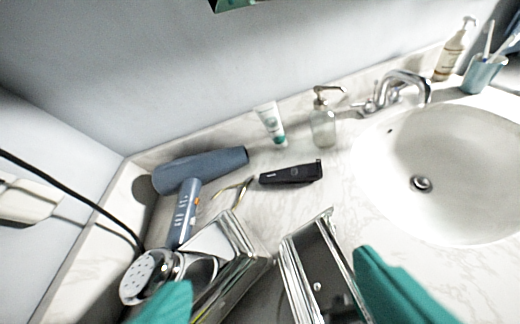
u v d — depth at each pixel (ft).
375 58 1.657
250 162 1.459
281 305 0.788
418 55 1.773
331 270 0.598
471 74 1.522
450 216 1.337
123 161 1.253
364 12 1.321
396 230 0.925
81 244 0.835
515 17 1.917
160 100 1.143
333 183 1.188
